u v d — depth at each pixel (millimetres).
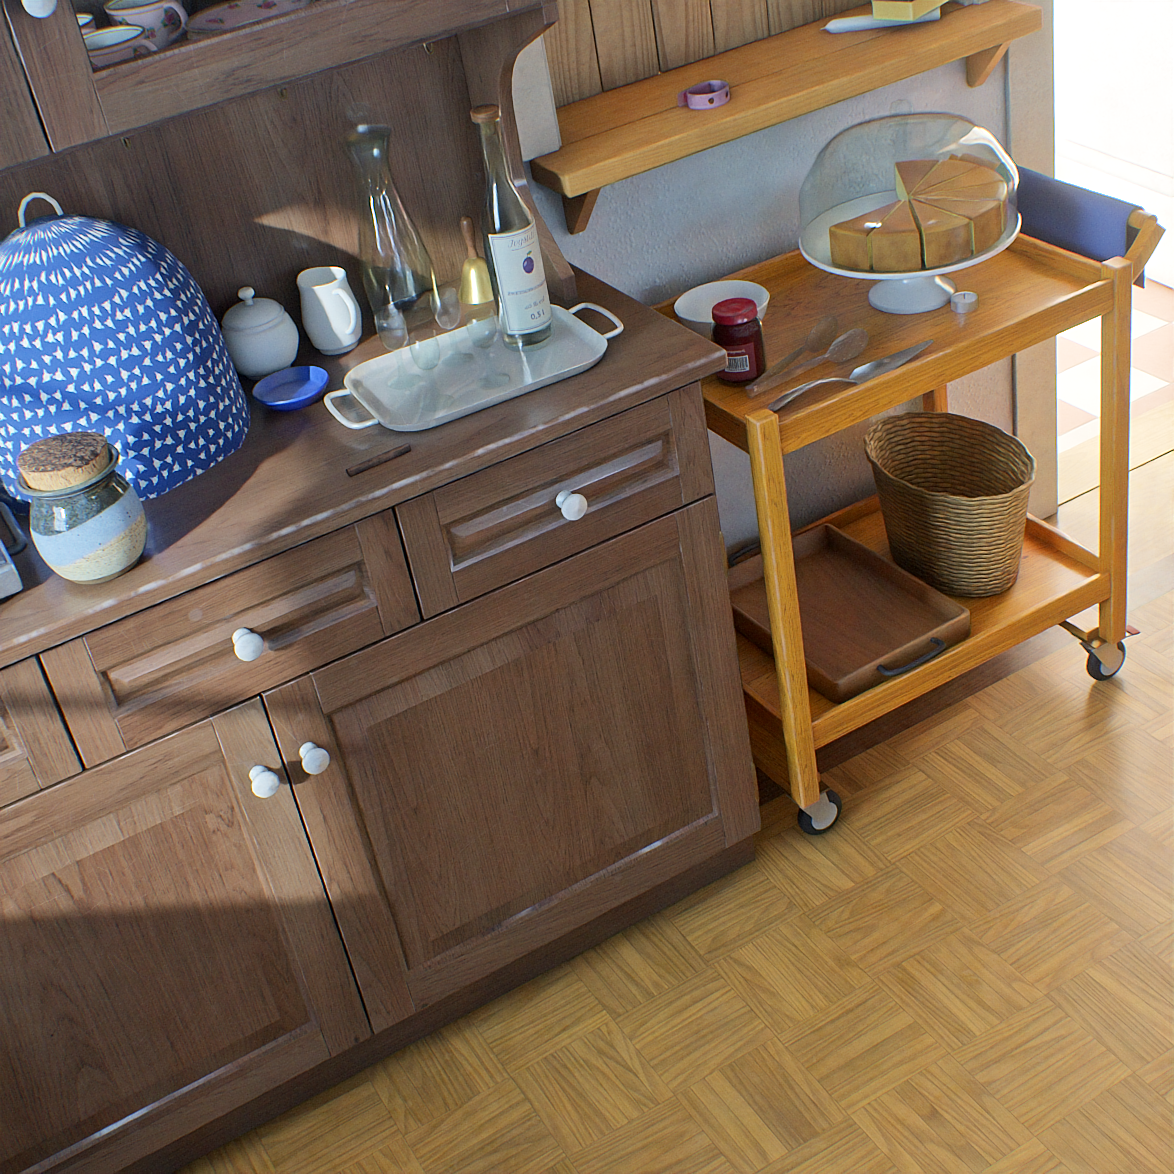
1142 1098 2064
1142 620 2853
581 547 2047
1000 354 2272
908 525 2620
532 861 2226
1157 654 2771
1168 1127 2024
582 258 2436
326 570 1882
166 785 1896
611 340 2077
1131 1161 1994
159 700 1846
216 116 2061
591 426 1980
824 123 2548
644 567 2110
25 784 1807
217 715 1891
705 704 2262
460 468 1890
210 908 1998
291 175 2139
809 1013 2258
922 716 2734
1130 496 3172
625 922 2435
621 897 2337
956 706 2742
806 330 2402
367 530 1887
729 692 2275
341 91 2126
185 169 2069
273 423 2033
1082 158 3977
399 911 2153
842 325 2398
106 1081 2028
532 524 2006
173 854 1940
